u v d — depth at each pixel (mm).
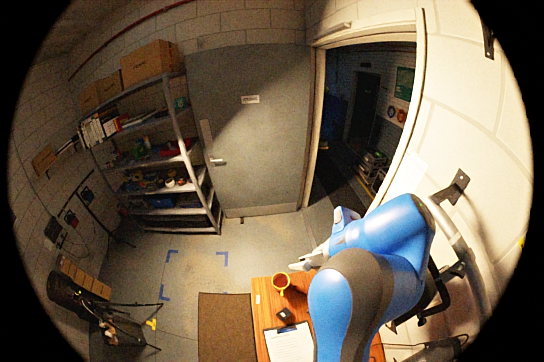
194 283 1315
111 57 691
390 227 143
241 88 1138
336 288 94
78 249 729
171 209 1600
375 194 2346
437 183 268
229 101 1191
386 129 2277
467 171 153
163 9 577
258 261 1596
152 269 1346
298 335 431
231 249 1721
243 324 986
